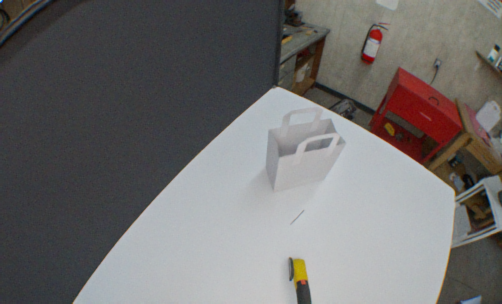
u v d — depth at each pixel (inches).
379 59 61.96
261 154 29.96
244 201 25.34
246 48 25.46
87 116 10.94
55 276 8.87
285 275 19.56
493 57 20.57
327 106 86.33
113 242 19.17
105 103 12.16
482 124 36.00
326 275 19.34
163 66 15.91
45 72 5.54
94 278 15.51
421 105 43.29
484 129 35.39
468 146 37.01
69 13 4.87
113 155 15.38
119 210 18.80
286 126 21.00
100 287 14.97
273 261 20.64
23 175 5.67
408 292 16.05
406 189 26.16
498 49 16.97
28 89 4.60
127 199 19.58
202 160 29.05
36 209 7.23
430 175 27.67
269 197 25.77
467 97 41.40
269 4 22.90
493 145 31.05
